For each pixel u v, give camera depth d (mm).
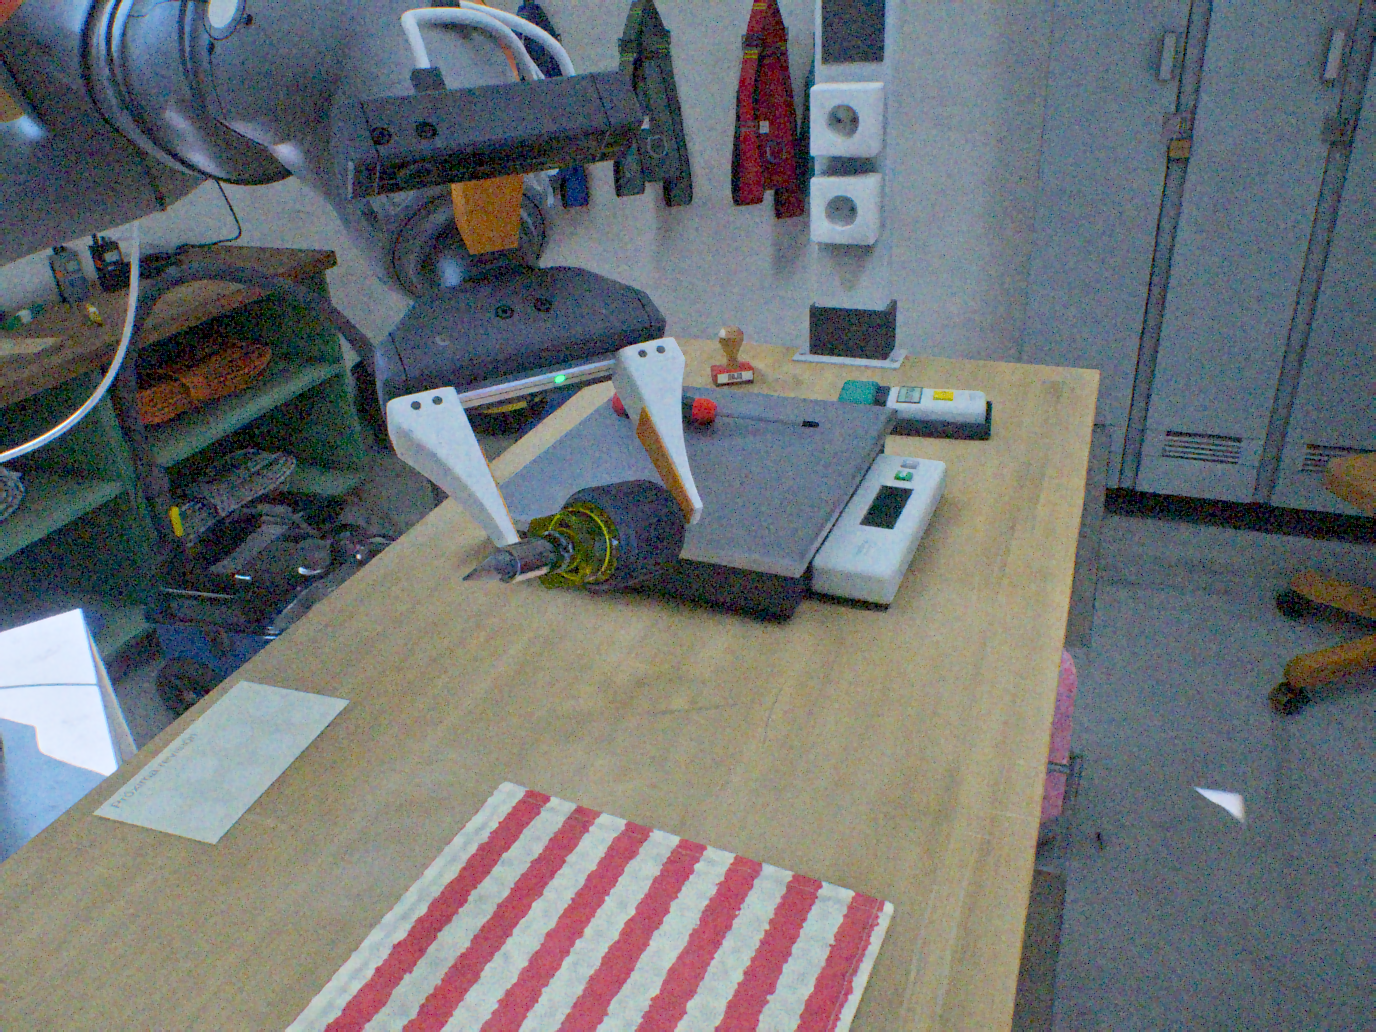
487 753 732
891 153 1250
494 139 419
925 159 2988
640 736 740
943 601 870
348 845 662
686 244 3369
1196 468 2586
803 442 995
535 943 582
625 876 621
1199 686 2166
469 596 914
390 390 442
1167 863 1762
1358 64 2106
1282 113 2179
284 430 3070
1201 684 2171
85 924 615
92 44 639
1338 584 2242
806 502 889
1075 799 981
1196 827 1829
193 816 690
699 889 610
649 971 562
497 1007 547
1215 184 2284
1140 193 2346
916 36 2848
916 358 1370
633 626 861
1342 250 2255
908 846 638
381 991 559
